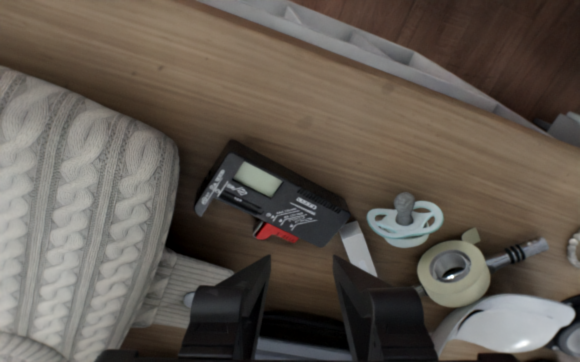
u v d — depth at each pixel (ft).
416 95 0.904
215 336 0.464
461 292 0.994
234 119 0.892
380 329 0.476
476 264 1.027
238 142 0.912
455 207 1.083
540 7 3.777
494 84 4.151
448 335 0.972
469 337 1.380
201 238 1.057
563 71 4.143
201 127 0.894
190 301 1.024
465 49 3.929
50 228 0.796
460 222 1.112
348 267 0.661
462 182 1.041
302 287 1.187
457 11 3.730
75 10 0.747
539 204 1.107
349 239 1.031
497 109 2.381
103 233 0.818
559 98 4.304
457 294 1.000
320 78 0.862
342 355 1.064
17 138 0.698
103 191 0.770
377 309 0.488
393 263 1.170
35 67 0.793
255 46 0.814
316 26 3.381
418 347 0.449
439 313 1.309
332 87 0.875
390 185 1.025
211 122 0.890
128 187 0.773
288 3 3.267
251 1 3.233
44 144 0.711
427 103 0.916
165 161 0.777
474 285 0.991
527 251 1.125
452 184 1.042
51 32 0.762
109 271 0.871
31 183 0.738
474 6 3.718
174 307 1.044
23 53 0.777
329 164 0.975
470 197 1.070
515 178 1.051
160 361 0.431
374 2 3.625
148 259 0.874
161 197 0.800
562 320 1.132
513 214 1.116
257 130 0.911
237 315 0.490
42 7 0.739
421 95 0.907
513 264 1.144
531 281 1.274
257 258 1.111
